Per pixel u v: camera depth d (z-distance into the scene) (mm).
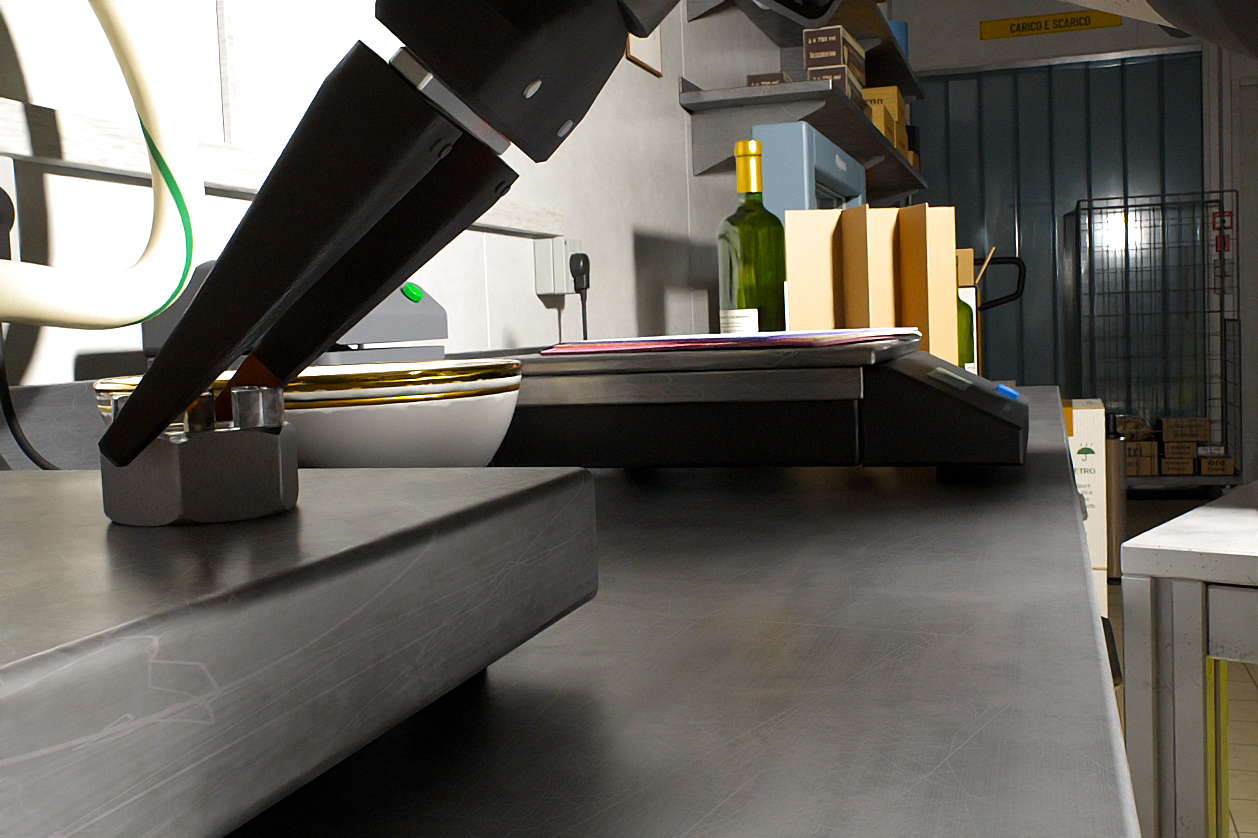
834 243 1657
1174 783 649
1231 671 3566
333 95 293
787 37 3796
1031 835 265
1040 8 6762
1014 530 631
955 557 568
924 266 1613
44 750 195
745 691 376
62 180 1044
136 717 215
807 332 927
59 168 1041
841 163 2328
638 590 525
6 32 990
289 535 309
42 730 195
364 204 301
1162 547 644
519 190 1957
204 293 314
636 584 538
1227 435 6498
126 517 337
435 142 299
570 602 410
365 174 296
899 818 277
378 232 375
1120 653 3797
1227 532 673
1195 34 321
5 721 188
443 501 360
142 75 930
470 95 293
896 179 4603
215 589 246
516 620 368
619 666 410
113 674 210
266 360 380
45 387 967
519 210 1897
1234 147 6530
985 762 309
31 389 953
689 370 831
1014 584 507
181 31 1193
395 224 375
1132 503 6641
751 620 465
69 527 339
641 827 278
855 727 339
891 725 340
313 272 311
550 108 344
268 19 1328
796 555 588
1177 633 642
